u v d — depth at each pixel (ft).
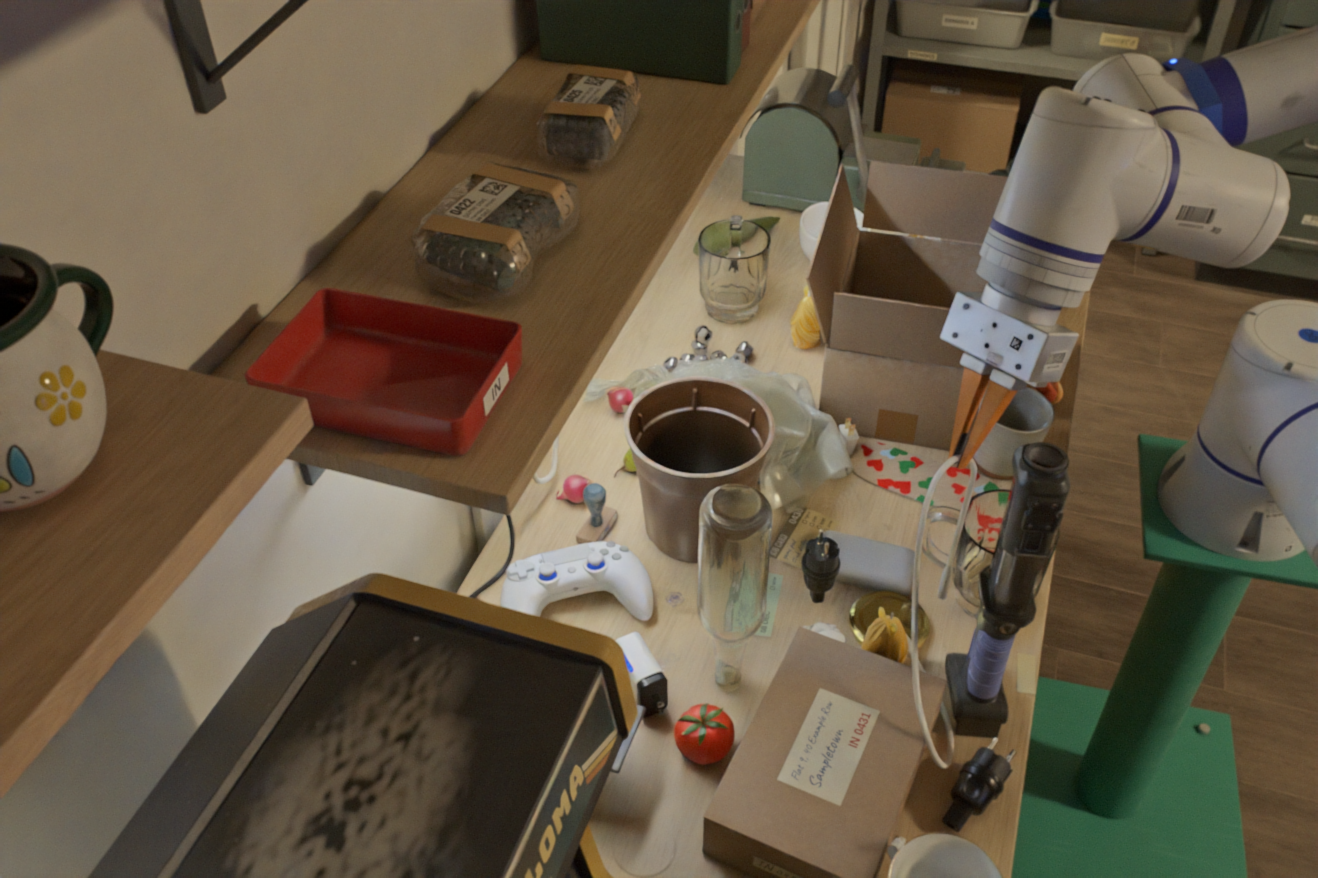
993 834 3.583
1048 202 3.259
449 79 3.598
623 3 3.768
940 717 3.894
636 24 3.800
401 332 2.845
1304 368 4.462
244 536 3.073
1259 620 7.707
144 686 2.809
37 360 1.711
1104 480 8.687
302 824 2.067
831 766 3.535
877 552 4.366
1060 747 6.986
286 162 2.903
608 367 5.281
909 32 10.474
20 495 1.769
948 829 3.598
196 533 1.831
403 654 2.340
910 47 10.374
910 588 4.278
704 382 4.397
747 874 3.503
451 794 2.108
